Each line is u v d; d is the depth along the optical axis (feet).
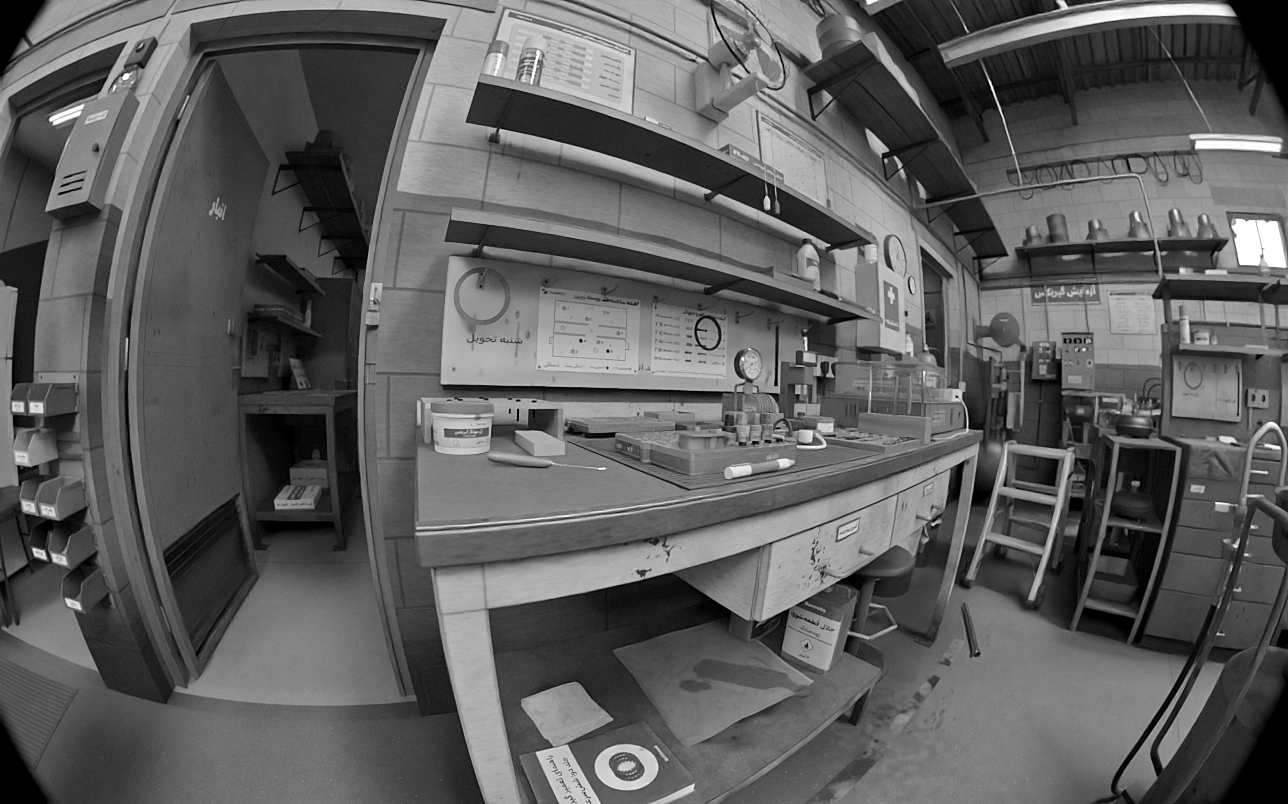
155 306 1.939
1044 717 1.814
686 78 4.002
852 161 5.989
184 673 1.705
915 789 1.780
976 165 10.748
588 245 2.990
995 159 9.937
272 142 4.482
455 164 2.842
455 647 0.972
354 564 5.593
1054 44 4.248
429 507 1.059
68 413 0.960
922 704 2.806
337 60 4.636
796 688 2.753
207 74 1.583
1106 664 1.888
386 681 3.154
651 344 3.798
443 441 1.854
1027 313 9.906
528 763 1.864
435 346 2.910
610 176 3.588
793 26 5.241
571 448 2.261
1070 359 7.767
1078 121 6.190
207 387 3.187
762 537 1.594
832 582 1.985
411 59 5.290
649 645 3.531
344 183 6.610
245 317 5.011
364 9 2.082
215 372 3.394
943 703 2.708
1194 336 1.854
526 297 3.168
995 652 3.196
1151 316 5.367
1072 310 8.262
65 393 0.880
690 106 4.046
